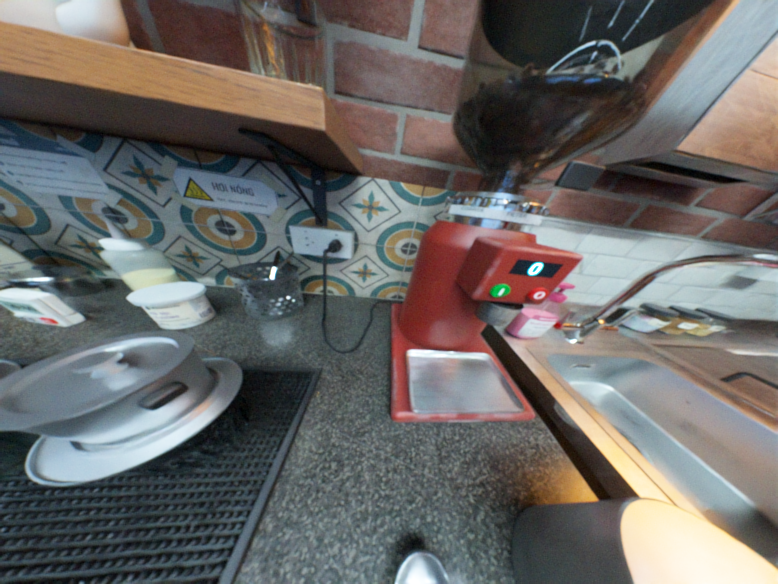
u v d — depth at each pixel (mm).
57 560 120
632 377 439
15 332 273
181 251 409
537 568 124
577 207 393
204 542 130
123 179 321
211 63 249
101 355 99
